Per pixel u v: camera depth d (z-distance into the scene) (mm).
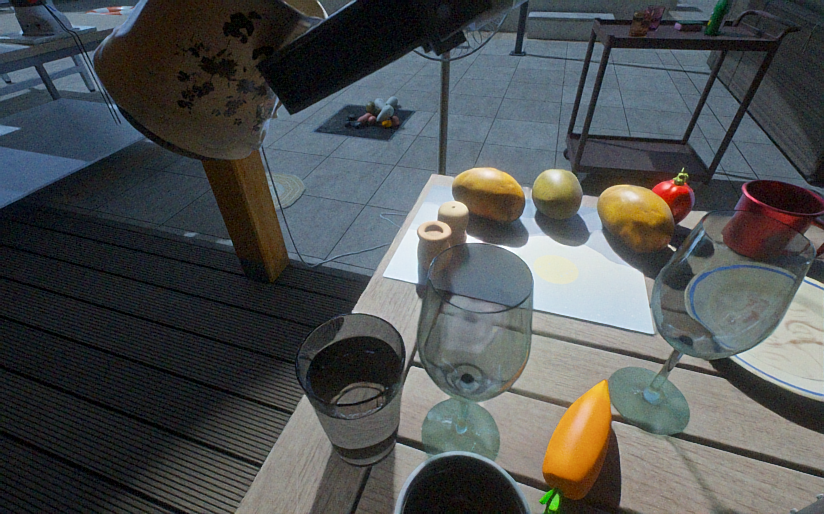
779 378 382
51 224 1987
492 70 3863
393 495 329
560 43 4641
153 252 1793
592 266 536
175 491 1024
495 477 282
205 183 2271
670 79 3516
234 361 1329
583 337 449
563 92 3320
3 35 1763
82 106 2652
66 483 1047
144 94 178
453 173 2291
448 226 520
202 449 1107
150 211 2057
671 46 1628
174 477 1051
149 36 172
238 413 1186
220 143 199
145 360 1343
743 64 2999
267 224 1504
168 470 1065
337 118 2990
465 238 577
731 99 3099
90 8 7788
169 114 182
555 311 476
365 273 1649
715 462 343
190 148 193
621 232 541
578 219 621
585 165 2017
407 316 478
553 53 4300
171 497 1014
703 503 319
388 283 523
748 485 328
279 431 1140
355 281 1619
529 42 4716
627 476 336
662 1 4543
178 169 2413
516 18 5097
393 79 3716
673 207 561
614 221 548
